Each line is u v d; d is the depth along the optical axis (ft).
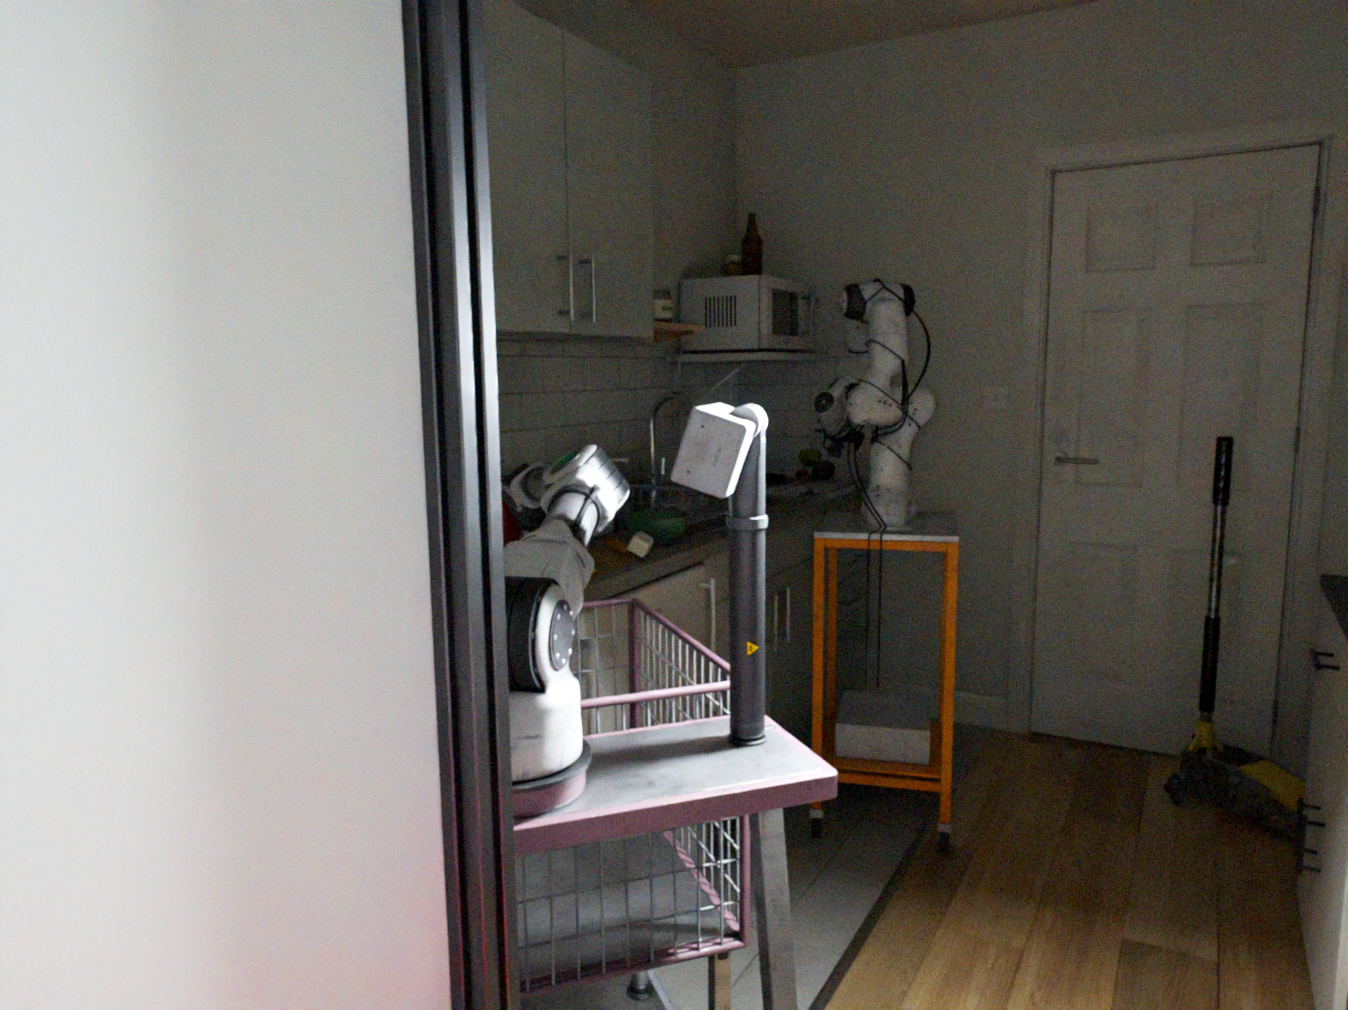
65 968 1.619
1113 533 10.546
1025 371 10.726
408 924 2.312
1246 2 9.320
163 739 1.744
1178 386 10.045
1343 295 9.236
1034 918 7.489
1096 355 10.405
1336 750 5.839
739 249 12.339
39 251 1.515
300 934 2.037
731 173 12.118
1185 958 6.956
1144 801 9.476
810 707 10.343
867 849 8.600
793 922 7.477
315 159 1.948
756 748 3.799
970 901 7.738
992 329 10.901
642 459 10.561
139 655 1.696
